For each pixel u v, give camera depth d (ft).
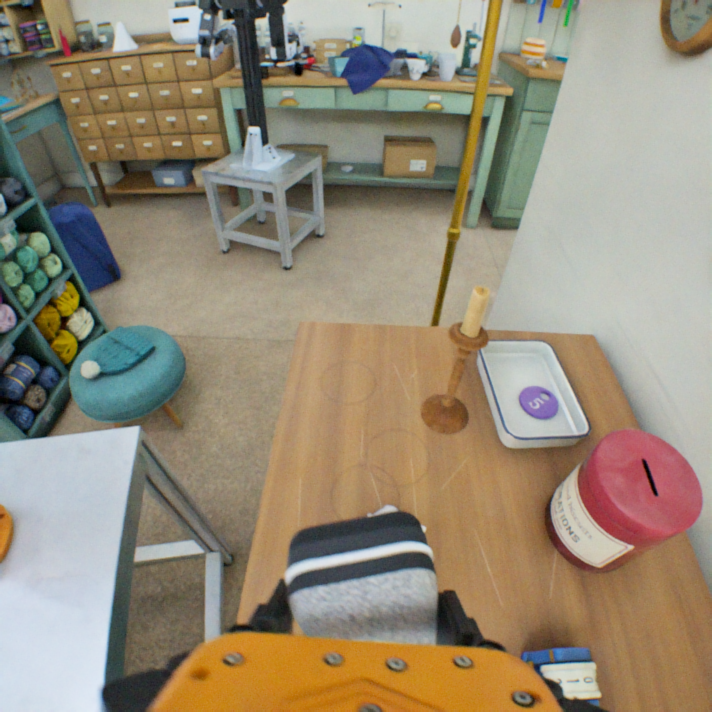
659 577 1.117
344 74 5.964
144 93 6.578
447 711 0.257
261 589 1.113
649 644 0.984
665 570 1.130
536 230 2.808
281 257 6.497
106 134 7.113
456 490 1.344
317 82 5.951
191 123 6.983
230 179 5.828
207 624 2.704
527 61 6.037
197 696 0.261
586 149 2.099
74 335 4.745
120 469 1.774
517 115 6.203
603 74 1.878
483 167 6.886
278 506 1.296
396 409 1.583
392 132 8.269
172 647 2.932
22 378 3.871
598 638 1.008
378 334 1.887
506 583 1.129
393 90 6.020
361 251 7.103
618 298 1.817
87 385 3.677
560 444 1.447
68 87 6.441
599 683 0.927
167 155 7.434
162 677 0.359
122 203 8.541
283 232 6.113
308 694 0.273
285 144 8.319
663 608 1.051
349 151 8.615
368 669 0.306
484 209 8.426
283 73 6.058
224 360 5.192
